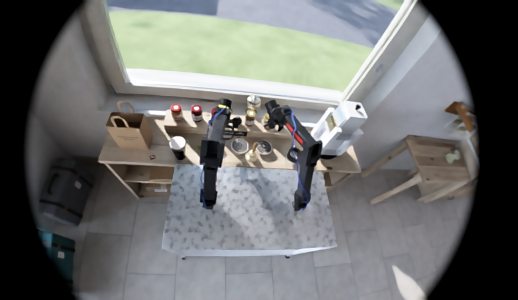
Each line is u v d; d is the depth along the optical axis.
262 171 1.199
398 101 1.330
